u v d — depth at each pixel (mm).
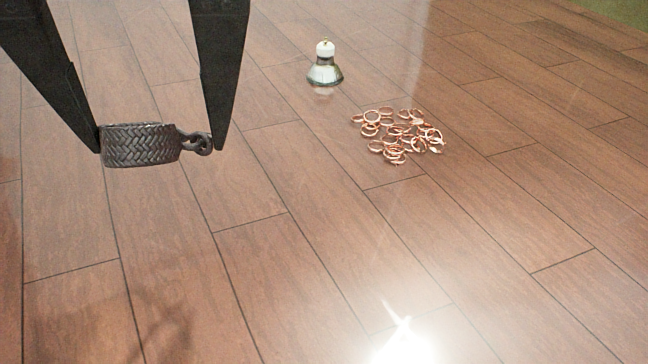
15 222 449
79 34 784
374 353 353
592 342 363
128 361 344
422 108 624
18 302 381
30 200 473
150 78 672
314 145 555
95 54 728
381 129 583
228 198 481
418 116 608
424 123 578
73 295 387
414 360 349
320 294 393
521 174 521
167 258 419
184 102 623
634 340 365
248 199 481
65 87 311
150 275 404
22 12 269
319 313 379
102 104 616
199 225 451
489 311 383
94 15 849
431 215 468
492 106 631
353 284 401
